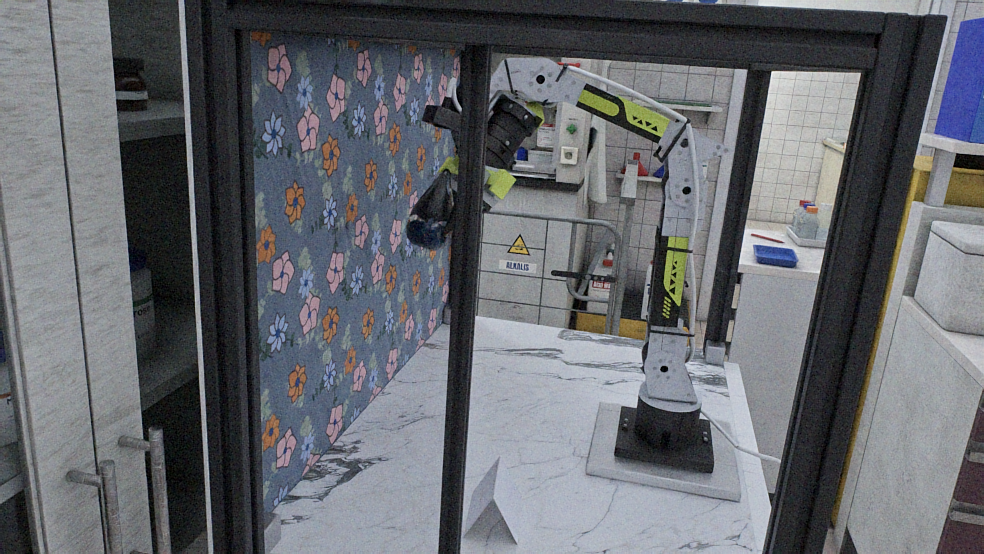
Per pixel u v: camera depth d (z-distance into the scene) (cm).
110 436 67.1
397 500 96.5
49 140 56.1
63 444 61.5
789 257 244.7
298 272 90.8
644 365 106.8
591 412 124.5
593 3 55.6
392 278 125.1
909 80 52.3
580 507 97.7
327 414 105.4
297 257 90.1
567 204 372.0
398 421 117.1
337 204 99.4
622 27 56.5
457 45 131.0
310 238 92.8
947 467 168.8
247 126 68.3
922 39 51.2
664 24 55.7
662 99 425.2
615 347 154.0
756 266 233.6
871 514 213.4
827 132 738.8
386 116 112.8
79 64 58.0
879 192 55.3
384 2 59.3
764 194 768.6
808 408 60.2
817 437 61.6
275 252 84.6
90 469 65.1
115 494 62.1
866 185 54.6
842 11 51.9
